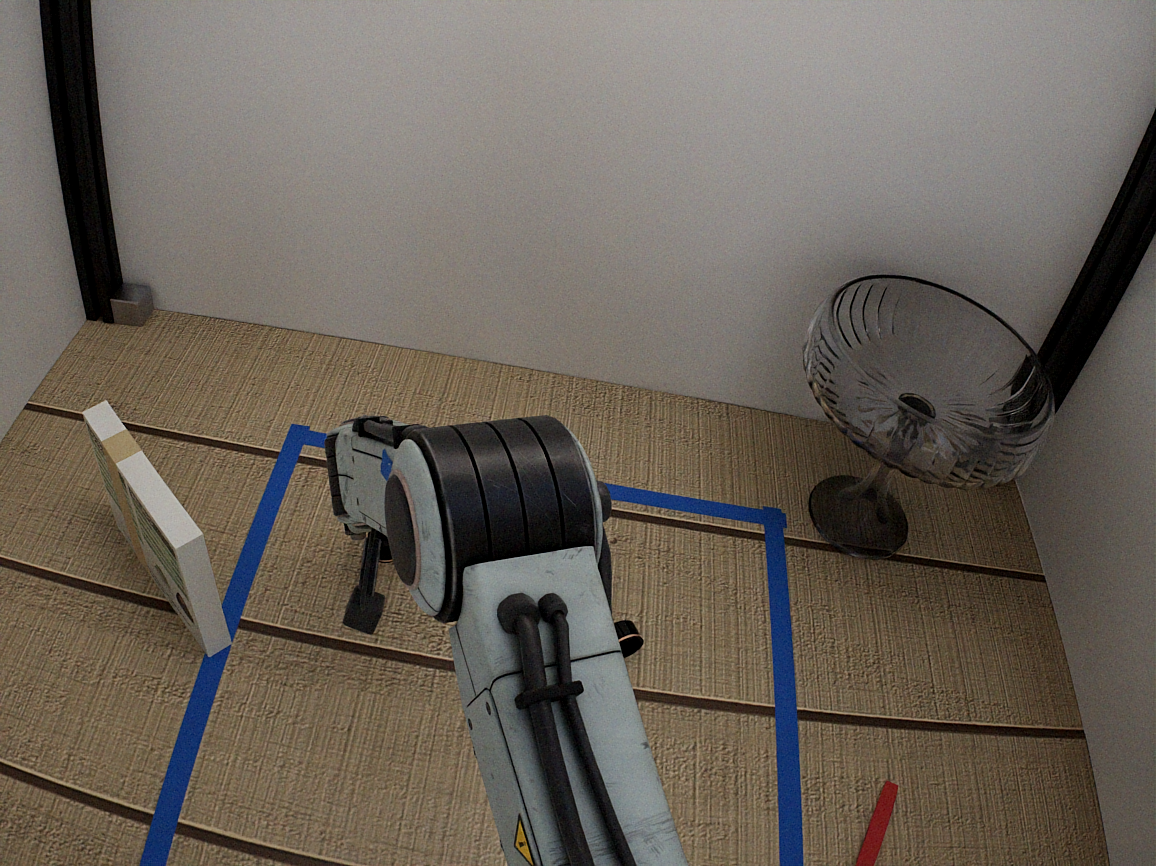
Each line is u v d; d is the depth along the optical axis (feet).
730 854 2.086
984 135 2.491
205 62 2.546
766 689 2.468
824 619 2.678
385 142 2.725
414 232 2.951
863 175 2.649
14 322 2.622
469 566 0.919
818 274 2.919
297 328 3.273
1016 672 2.609
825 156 2.622
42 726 1.994
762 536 2.890
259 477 2.747
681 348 3.187
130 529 2.321
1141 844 1.993
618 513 2.873
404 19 2.434
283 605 2.428
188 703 2.149
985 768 2.339
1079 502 2.791
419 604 1.011
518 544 0.949
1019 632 2.732
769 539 2.884
